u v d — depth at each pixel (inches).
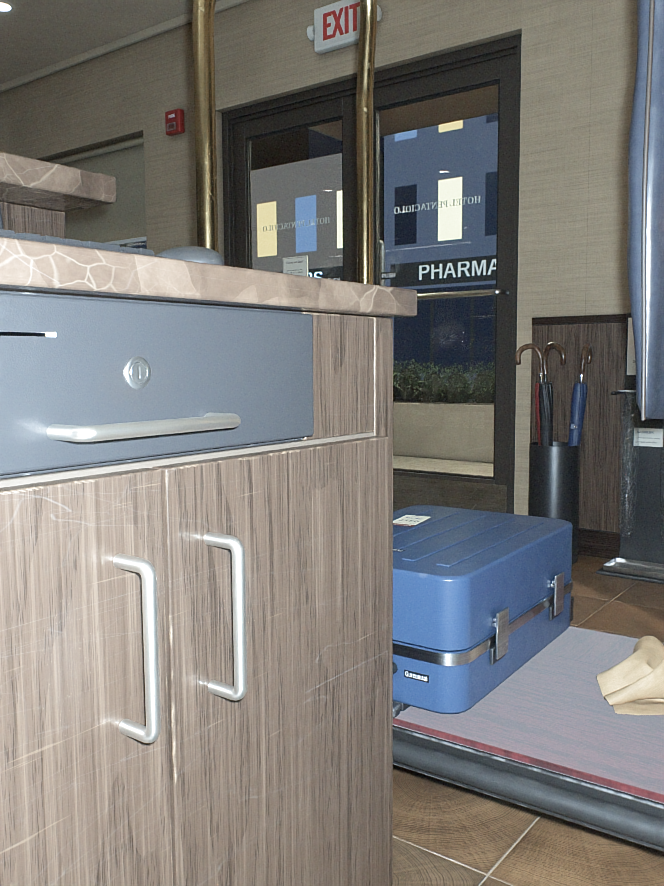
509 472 143.48
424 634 48.77
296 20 159.81
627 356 123.40
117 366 23.76
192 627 26.52
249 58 167.87
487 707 50.94
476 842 54.21
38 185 43.79
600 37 125.17
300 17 159.17
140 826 25.19
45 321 21.78
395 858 52.52
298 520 30.66
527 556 55.72
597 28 125.32
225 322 27.24
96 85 197.75
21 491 21.27
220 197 177.66
